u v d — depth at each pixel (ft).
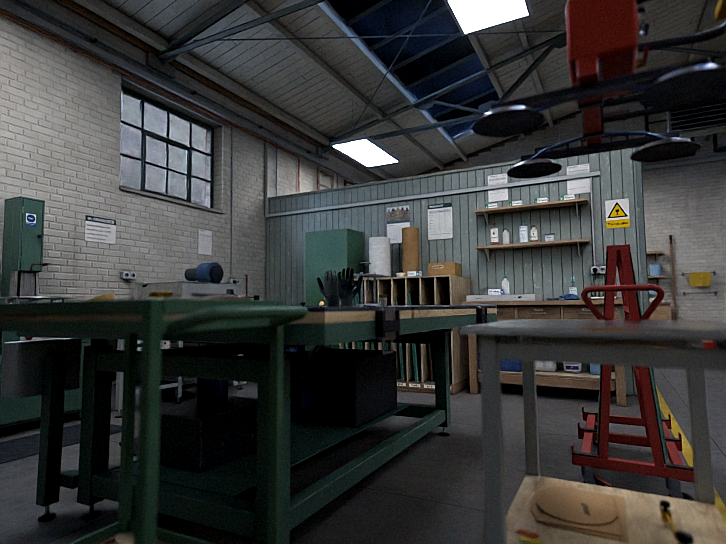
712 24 23.806
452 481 7.561
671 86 3.407
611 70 4.270
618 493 4.844
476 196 17.438
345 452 9.109
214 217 19.148
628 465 6.555
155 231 16.635
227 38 17.408
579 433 8.188
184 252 17.721
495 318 10.445
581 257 15.660
